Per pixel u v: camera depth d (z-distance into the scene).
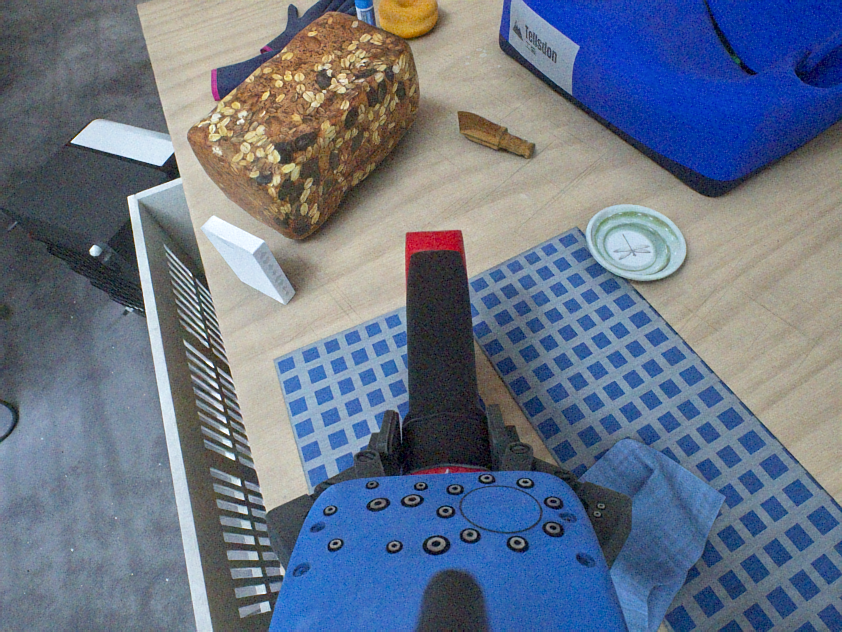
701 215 0.491
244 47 0.727
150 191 0.635
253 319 0.470
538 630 0.105
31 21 2.370
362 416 0.407
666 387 0.398
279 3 0.788
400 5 0.698
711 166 0.468
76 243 0.962
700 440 0.375
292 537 0.170
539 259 0.476
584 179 0.530
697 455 0.369
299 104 0.451
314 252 0.507
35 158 1.804
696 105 0.440
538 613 0.110
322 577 0.128
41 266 1.518
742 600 0.320
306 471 0.388
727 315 0.431
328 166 0.465
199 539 0.410
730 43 0.509
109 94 1.984
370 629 0.108
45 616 1.006
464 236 0.502
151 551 1.055
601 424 0.387
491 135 0.546
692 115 0.446
